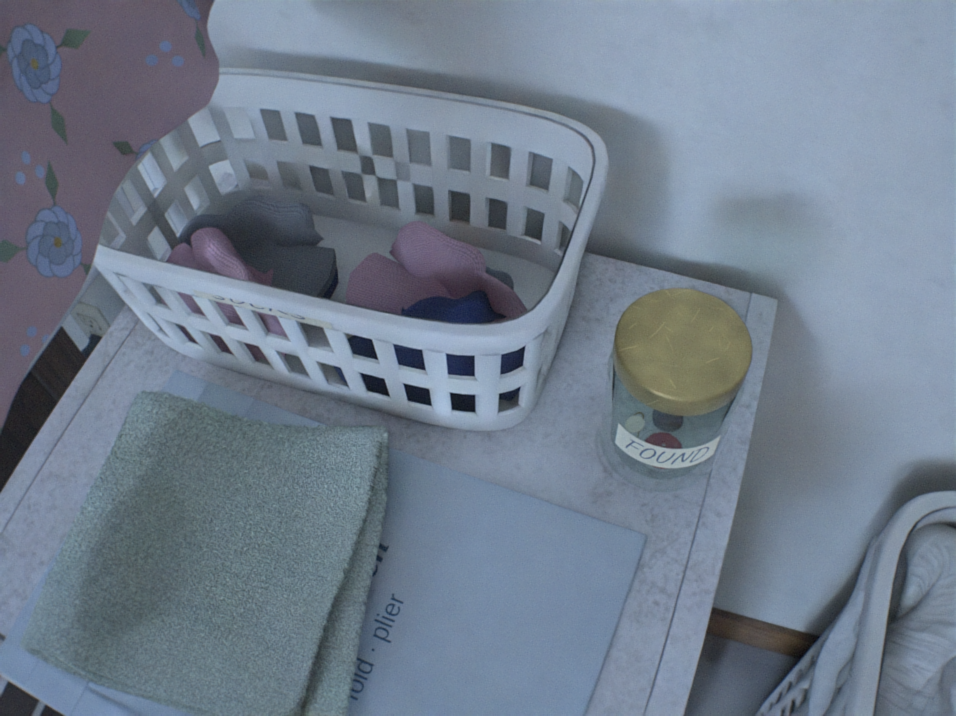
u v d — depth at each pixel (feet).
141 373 1.606
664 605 1.284
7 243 0.849
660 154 1.514
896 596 1.876
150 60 1.059
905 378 1.757
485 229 1.677
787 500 2.388
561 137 1.417
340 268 1.723
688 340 1.201
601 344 1.586
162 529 1.294
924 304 1.556
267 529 1.310
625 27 1.314
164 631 1.207
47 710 2.577
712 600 1.283
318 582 1.246
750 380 1.519
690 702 3.345
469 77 1.525
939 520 1.855
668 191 1.583
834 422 1.991
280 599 1.232
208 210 1.774
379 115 1.533
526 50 1.426
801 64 1.243
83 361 2.408
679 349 1.193
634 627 1.266
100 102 1.024
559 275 1.199
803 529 2.501
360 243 1.761
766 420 2.092
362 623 1.240
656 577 1.313
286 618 1.214
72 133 0.970
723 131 1.416
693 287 1.656
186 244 1.597
